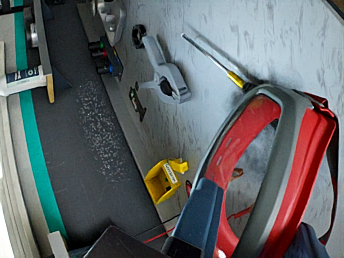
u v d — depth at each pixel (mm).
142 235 606
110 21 711
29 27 684
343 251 237
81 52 848
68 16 925
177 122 540
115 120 757
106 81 802
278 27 273
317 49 233
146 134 698
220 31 366
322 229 264
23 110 650
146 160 709
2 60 676
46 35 830
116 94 790
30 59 749
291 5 247
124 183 664
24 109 653
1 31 757
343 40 200
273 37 285
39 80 636
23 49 757
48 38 826
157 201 617
